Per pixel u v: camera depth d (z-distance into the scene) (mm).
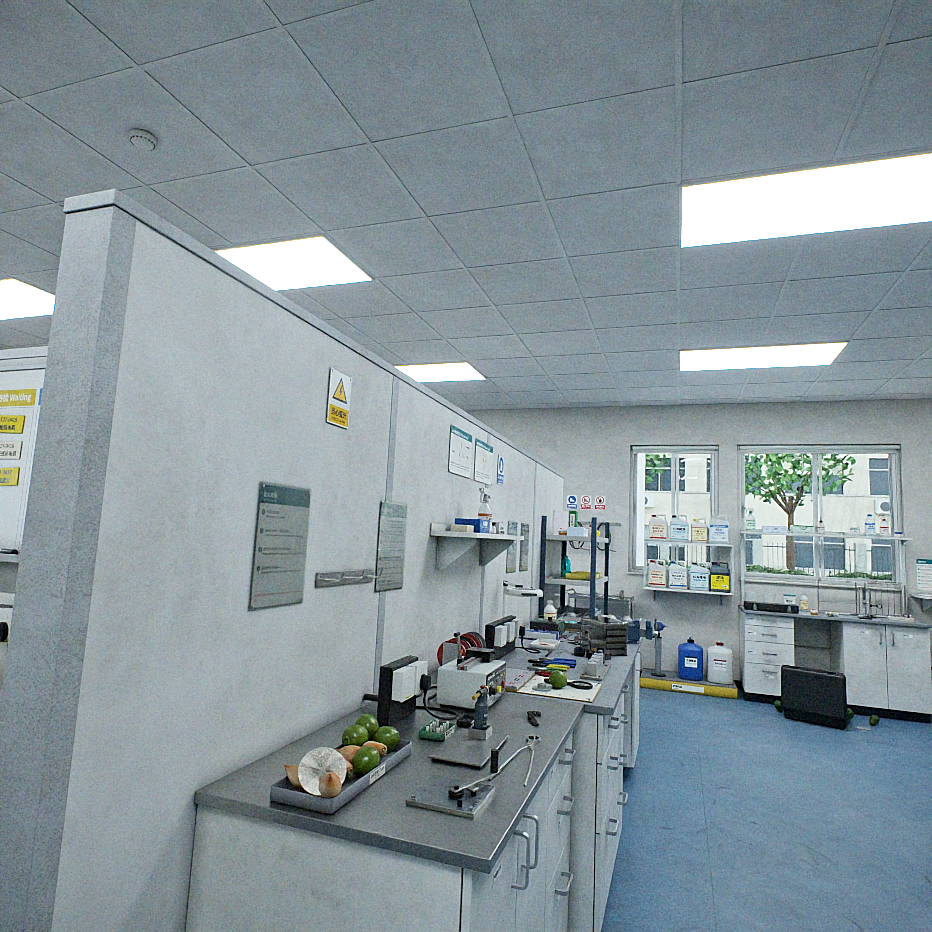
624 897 2460
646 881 2586
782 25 1856
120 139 2568
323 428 1748
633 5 1812
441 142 2485
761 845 2953
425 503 2454
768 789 3655
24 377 1729
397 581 2204
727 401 6569
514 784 1404
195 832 1285
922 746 4646
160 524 1200
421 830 1163
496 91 2188
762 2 1782
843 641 5560
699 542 6393
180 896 1253
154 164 2735
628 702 3707
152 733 1184
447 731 1705
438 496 2587
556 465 7209
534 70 2081
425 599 2459
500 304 4168
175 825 1239
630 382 5995
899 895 2573
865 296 3756
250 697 1455
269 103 2306
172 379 1226
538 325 4537
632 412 6998
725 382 5830
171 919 1231
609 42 1950
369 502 2010
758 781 3775
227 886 1244
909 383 5566
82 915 1046
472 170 2664
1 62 2164
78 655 1035
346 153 2588
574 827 2103
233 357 1393
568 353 5173
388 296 4123
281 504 1558
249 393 1446
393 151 2559
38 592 1033
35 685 1008
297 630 1633
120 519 1114
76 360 1075
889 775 3991
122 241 1112
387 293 4073
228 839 1257
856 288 3650
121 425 1115
